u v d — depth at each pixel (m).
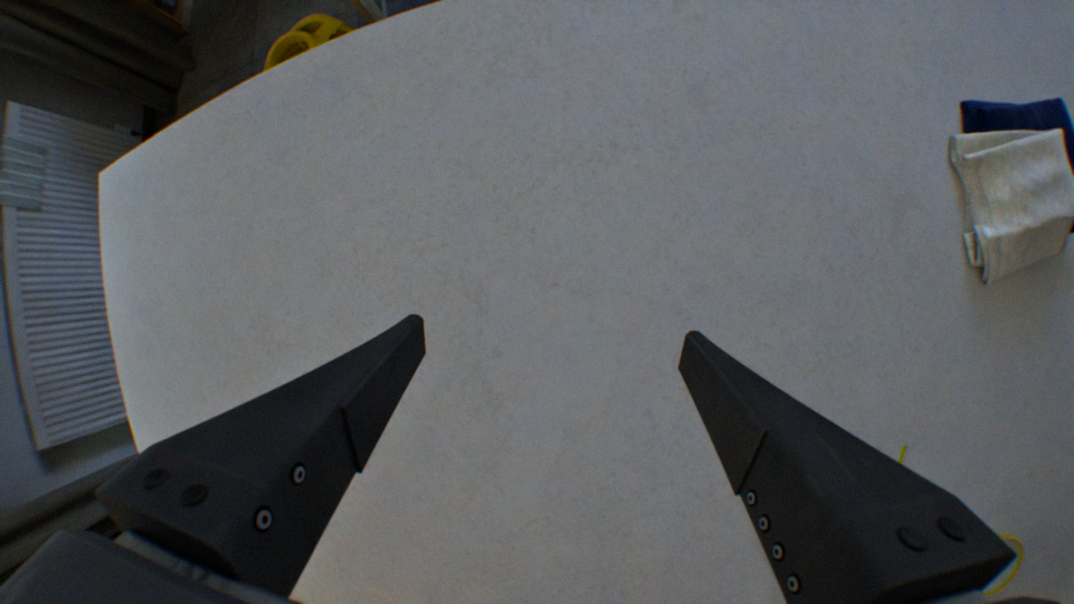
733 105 0.333
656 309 0.355
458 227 0.376
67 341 0.950
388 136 0.381
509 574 0.391
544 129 0.360
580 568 0.379
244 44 1.364
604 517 0.372
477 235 0.374
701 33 0.332
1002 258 0.273
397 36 0.375
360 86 0.383
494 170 0.368
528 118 0.361
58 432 0.855
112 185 0.458
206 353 0.434
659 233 0.351
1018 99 0.268
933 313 0.309
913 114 0.299
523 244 0.369
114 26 0.944
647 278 0.355
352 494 0.412
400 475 0.400
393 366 0.094
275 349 0.414
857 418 0.329
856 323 0.325
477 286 0.376
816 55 0.314
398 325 0.109
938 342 0.309
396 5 1.257
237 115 0.409
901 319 0.316
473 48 0.364
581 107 0.354
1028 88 0.263
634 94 0.346
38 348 0.837
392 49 0.376
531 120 0.361
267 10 1.340
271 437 0.055
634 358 0.360
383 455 0.402
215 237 0.422
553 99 0.357
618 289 0.359
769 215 0.335
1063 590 0.271
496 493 0.386
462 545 0.396
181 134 0.427
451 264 0.379
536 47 0.356
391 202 0.384
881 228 0.315
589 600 0.380
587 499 0.373
